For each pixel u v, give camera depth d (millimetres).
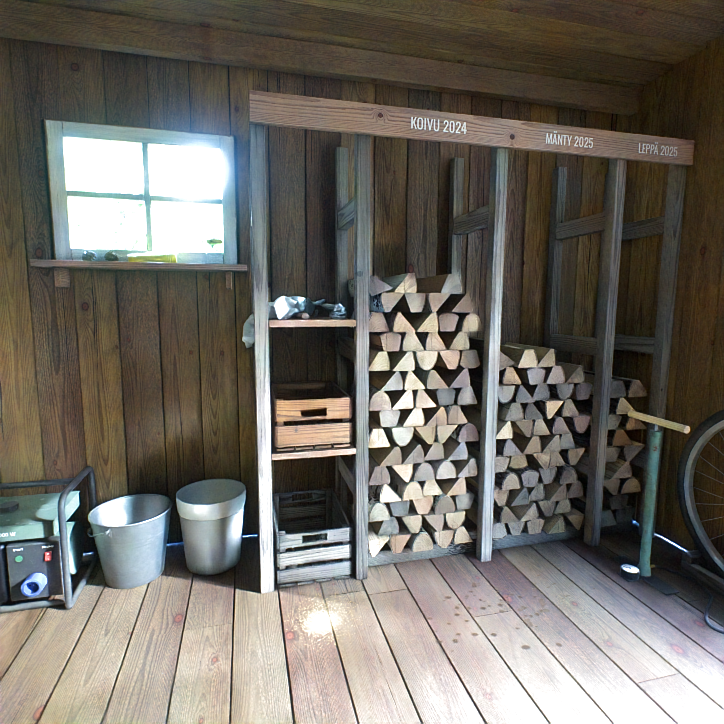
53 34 1558
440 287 1758
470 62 1912
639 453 2102
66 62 1687
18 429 1794
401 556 1870
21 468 1813
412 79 1867
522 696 1235
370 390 1780
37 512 1619
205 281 1894
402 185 2044
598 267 2338
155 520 1689
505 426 1869
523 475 1928
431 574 1791
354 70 1808
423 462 1807
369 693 1242
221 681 1279
